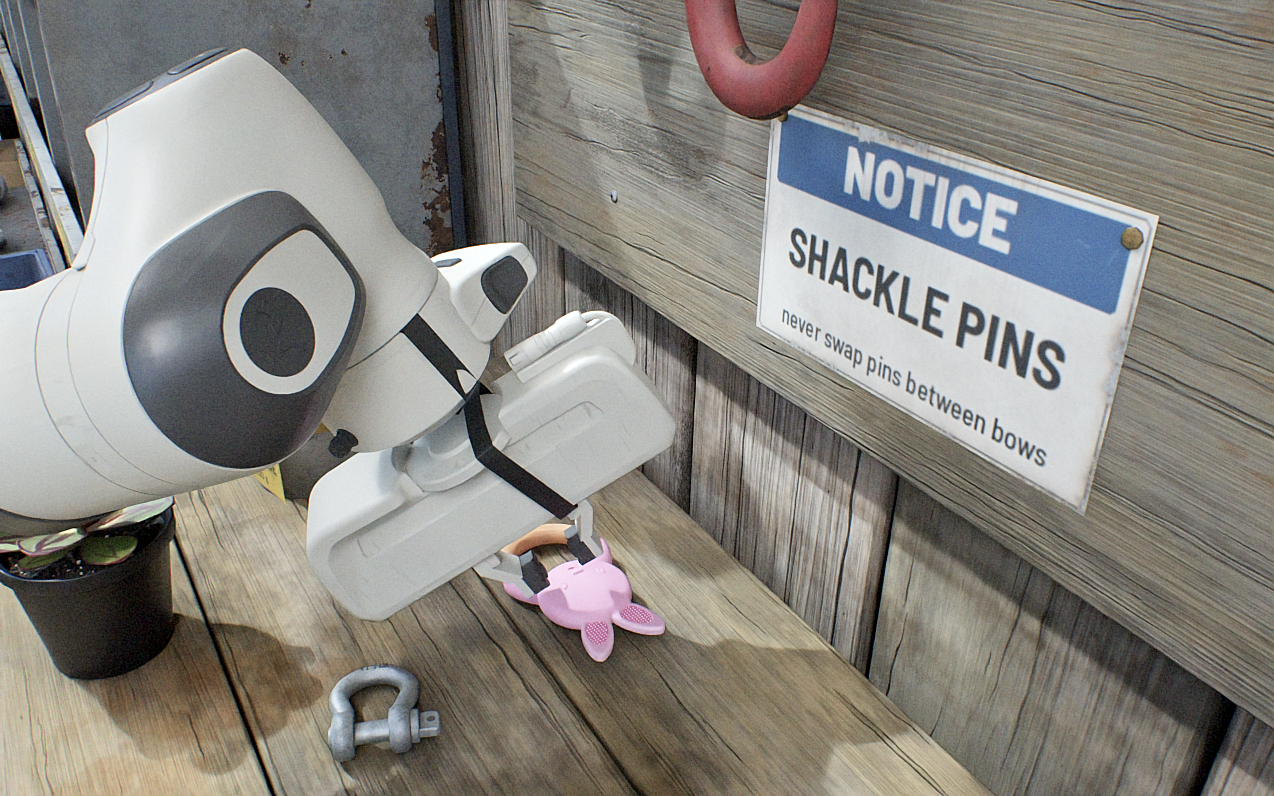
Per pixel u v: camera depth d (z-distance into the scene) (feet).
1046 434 1.371
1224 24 1.057
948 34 1.358
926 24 1.385
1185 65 1.103
